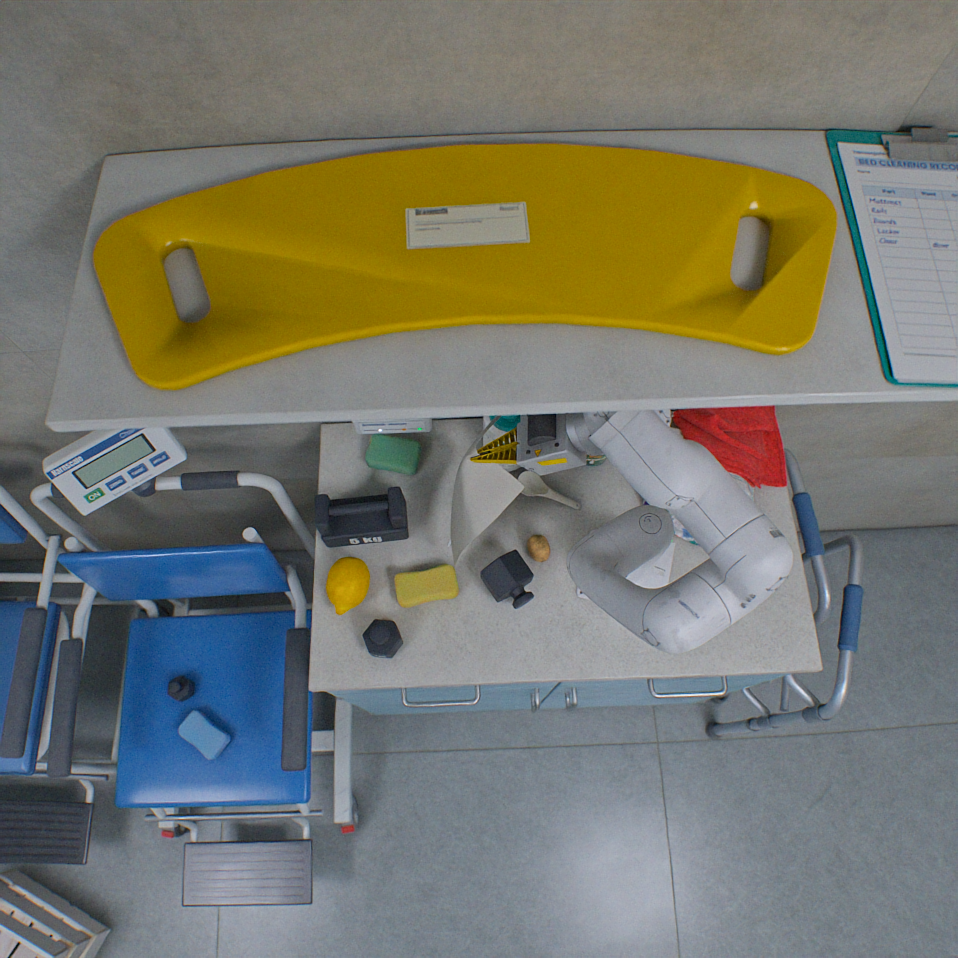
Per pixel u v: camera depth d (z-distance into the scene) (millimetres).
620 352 695
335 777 1891
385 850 1973
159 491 1771
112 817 2001
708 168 759
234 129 778
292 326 692
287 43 684
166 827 1850
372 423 1238
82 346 702
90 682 2138
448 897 1929
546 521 1367
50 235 914
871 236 738
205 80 717
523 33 686
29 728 1569
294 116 767
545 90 749
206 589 1541
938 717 2081
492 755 2060
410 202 745
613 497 1383
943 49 708
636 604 908
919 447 1683
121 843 1976
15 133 759
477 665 1272
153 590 1532
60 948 1686
